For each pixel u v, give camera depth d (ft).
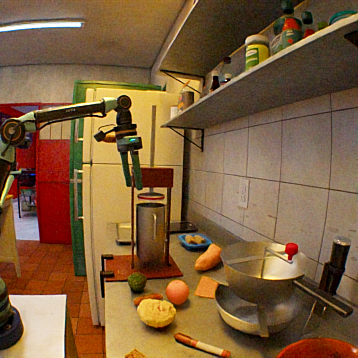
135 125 1.998
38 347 1.396
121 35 7.366
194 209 4.794
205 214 4.229
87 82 6.793
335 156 1.579
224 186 3.527
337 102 1.514
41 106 9.318
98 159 4.457
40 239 9.803
